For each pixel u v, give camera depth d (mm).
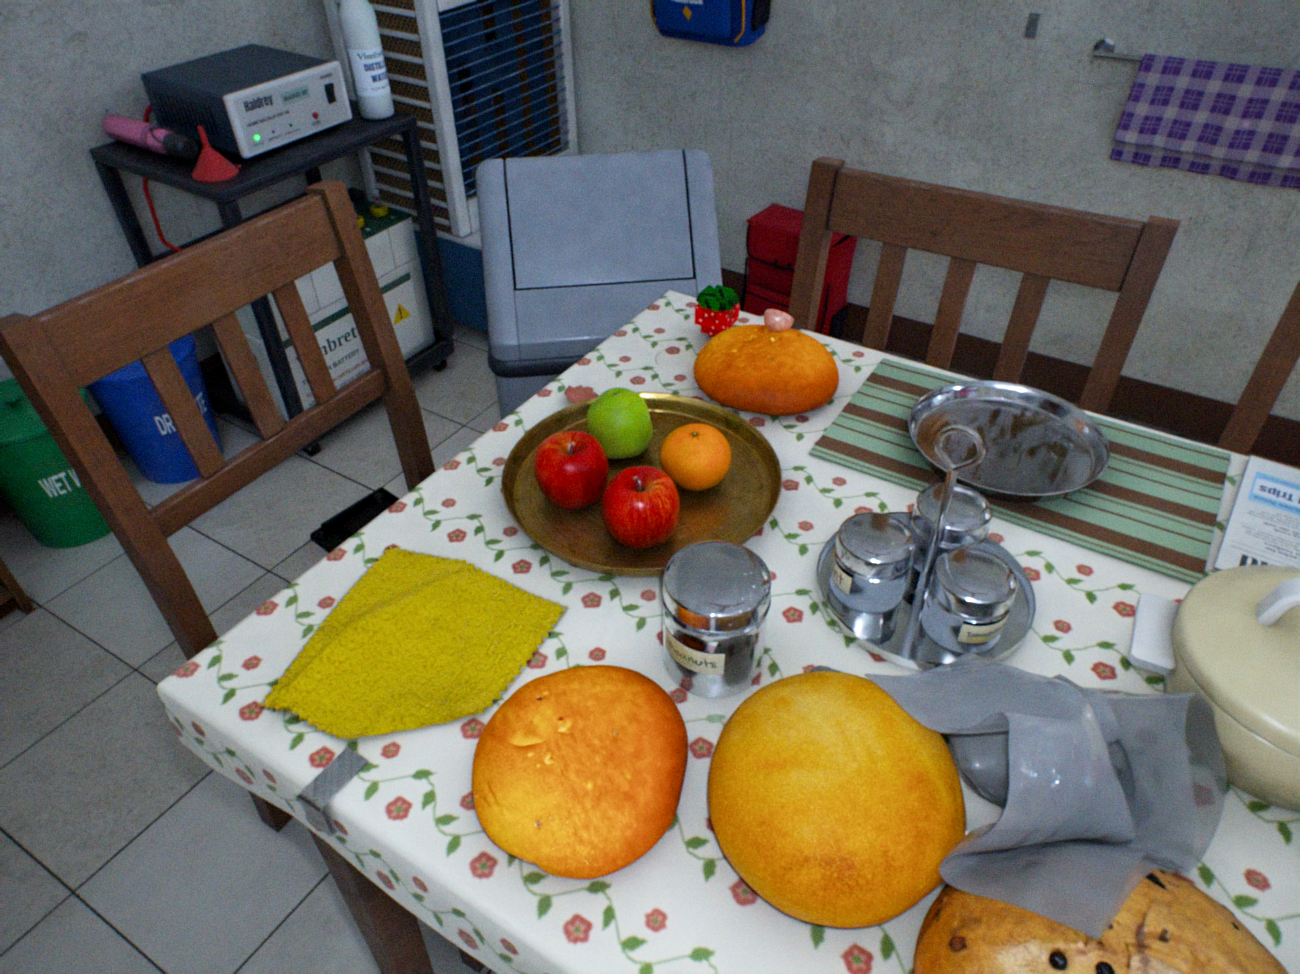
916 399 998
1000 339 2321
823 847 527
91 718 1612
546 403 1005
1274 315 1964
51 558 1920
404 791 642
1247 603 630
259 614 771
